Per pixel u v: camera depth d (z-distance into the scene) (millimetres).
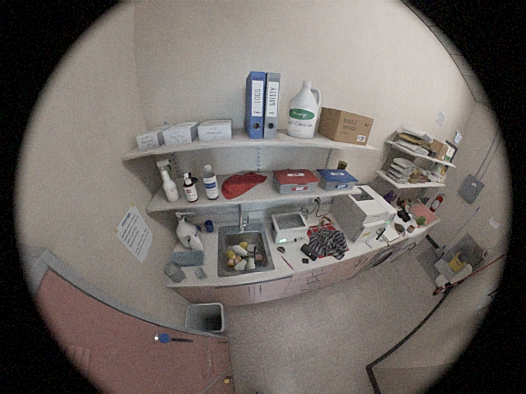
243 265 1122
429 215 1509
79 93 214
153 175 847
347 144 728
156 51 459
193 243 981
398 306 1319
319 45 586
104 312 135
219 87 691
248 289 1092
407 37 452
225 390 532
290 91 771
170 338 301
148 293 615
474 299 458
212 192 758
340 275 1427
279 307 1488
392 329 1103
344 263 1178
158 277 760
